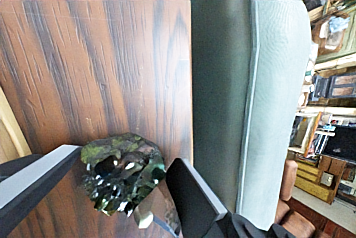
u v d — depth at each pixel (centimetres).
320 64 214.8
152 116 6.5
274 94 11.2
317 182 245.0
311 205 235.5
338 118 216.4
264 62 10.9
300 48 11.1
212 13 14.7
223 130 15.2
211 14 15.0
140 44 5.5
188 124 7.8
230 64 12.8
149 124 6.5
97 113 5.2
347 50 182.2
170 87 6.7
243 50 11.5
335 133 188.7
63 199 5.1
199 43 18.9
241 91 12.5
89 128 5.1
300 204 208.6
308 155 190.3
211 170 19.5
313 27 166.2
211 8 15.0
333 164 221.4
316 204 237.5
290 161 110.1
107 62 5.0
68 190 5.1
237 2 11.4
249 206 15.0
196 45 20.1
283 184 114.4
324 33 172.1
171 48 6.3
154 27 5.7
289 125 13.6
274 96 11.2
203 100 19.8
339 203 238.4
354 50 176.6
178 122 7.4
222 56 13.5
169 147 7.4
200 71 19.6
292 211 105.8
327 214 216.3
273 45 10.2
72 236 5.5
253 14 10.5
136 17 5.2
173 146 7.5
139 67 5.7
